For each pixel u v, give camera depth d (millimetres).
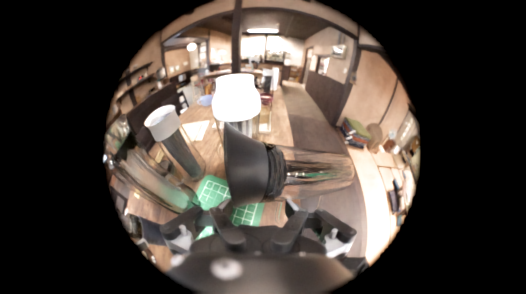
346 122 1499
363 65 719
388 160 1314
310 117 1960
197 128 491
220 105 139
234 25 687
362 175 1066
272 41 3206
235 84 125
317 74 2318
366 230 511
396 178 914
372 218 592
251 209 267
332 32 867
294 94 2908
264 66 2814
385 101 927
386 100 894
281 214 263
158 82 966
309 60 3643
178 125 181
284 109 681
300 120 1830
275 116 605
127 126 52
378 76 671
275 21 1412
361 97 1187
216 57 2899
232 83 123
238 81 123
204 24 1037
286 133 503
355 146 1408
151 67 704
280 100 791
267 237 53
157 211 192
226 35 2612
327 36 1143
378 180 973
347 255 384
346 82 1153
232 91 131
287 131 515
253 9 439
